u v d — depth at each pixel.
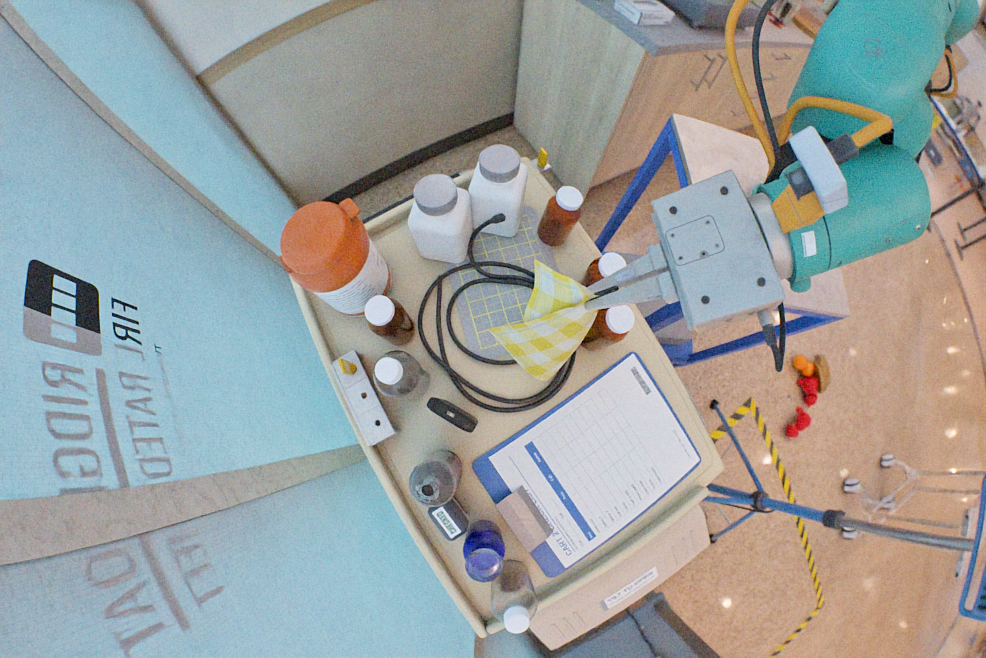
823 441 1.288
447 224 0.445
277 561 0.321
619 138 1.134
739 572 1.165
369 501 0.668
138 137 0.342
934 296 1.491
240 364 0.477
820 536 1.168
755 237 0.181
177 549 0.202
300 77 0.865
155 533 0.188
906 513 1.119
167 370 0.306
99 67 0.227
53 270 0.165
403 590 0.552
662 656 0.850
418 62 1.059
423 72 1.115
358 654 0.325
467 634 0.649
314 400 0.690
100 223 0.245
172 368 0.316
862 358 1.382
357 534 0.540
